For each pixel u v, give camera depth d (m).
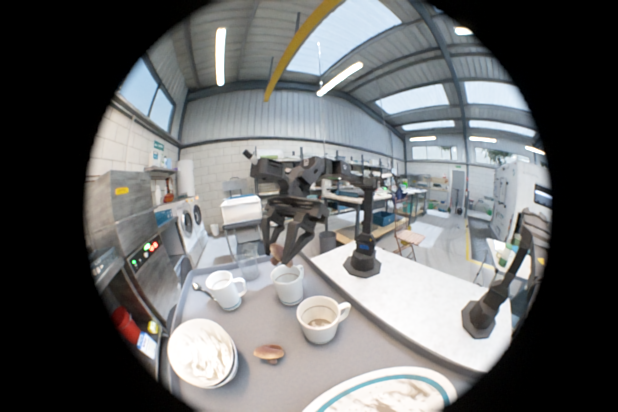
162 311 0.345
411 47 0.999
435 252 1.684
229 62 1.373
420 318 0.274
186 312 0.167
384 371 0.081
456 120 2.969
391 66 2.140
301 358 0.142
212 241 2.447
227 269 0.388
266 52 1.514
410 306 0.342
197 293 0.248
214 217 2.931
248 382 0.069
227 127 2.656
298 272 0.314
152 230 0.584
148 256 0.446
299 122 3.703
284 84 2.953
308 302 0.215
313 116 3.912
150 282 0.364
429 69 1.500
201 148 2.379
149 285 0.337
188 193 2.120
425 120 4.427
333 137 4.486
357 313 0.245
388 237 2.514
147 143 0.702
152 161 0.828
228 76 1.880
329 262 0.709
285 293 0.263
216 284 0.255
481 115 1.574
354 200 1.683
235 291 0.253
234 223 1.113
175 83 0.754
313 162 0.275
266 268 0.429
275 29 0.825
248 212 1.281
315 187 3.856
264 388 0.066
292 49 0.853
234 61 1.419
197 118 2.073
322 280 0.373
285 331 0.203
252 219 1.208
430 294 0.359
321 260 0.732
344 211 4.450
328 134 4.355
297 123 3.700
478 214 3.136
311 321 0.229
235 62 1.486
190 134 2.103
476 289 0.238
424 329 0.225
